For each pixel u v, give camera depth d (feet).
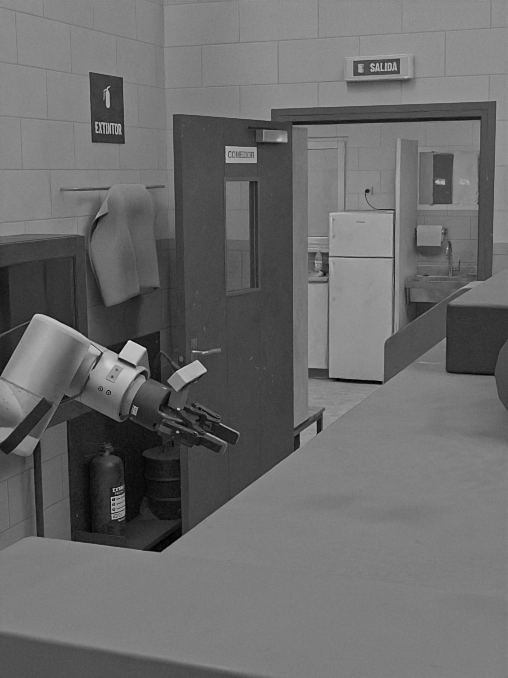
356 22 16.017
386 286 28.766
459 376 5.709
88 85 15.022
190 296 14.498
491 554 3.047
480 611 2.493
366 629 2.400
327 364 29.966
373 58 15.806
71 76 14.587
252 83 16.753
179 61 17.142
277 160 16.259
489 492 3.636
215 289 15.023
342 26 16.103
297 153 18.124
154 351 17.291
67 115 14.536
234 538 3.201
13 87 13.315
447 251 29.291
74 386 5.606
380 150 30.421
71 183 14.714
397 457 4.095
